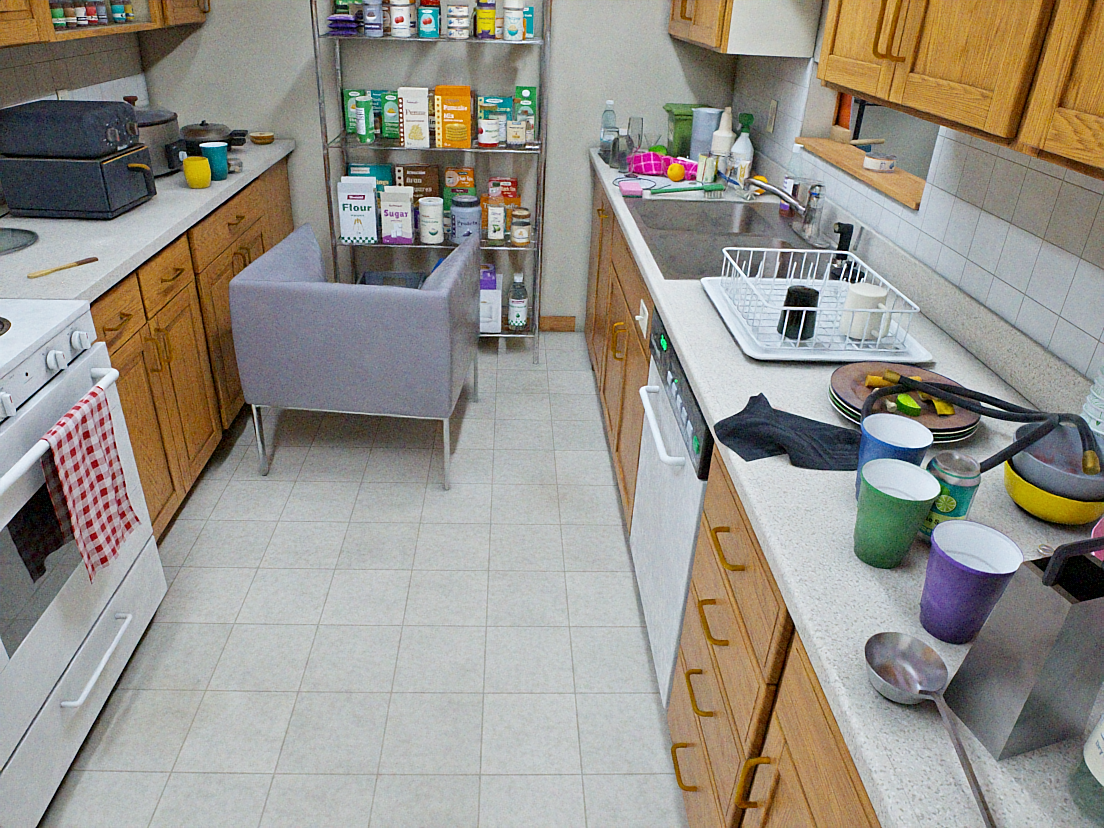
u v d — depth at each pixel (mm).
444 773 1712
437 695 1902
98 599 1721
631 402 2340
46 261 1909
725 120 2921
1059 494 1030
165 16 2823
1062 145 904
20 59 2441
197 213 2385
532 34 3199
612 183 2870
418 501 2612
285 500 2589
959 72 1133
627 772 1730
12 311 1622
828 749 858
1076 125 880
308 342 2421
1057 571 668
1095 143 851
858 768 755
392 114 3256
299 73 3321
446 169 3447
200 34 3233
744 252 2317
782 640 1035
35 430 1478
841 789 822
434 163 3522
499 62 3326
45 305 1656
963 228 1649
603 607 2195
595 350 3320
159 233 2141
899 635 826
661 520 1812
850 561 993
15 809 1414
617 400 2581
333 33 2942
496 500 2633
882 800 705
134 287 2044
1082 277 1295
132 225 2203
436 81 3355
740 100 3292
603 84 3381
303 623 2098
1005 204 1506
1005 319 1503
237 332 2431
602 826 1614
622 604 2209
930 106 1199
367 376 2461
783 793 1017
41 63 2555
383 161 3511
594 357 3285
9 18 1921
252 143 3340
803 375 1477
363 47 3280
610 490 2709
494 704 1884
